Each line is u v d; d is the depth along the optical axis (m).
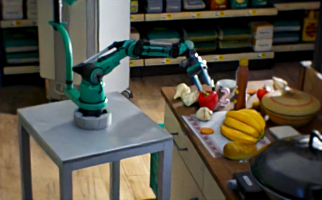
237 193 2.413
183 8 5.359
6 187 4.032
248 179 2.405
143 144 2.758
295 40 5.784
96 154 2.675
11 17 5.081
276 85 3.193
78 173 4.189
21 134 3.005
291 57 5.837
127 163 4.309
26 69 5.201
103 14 4.549
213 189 2.642
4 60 5.299
